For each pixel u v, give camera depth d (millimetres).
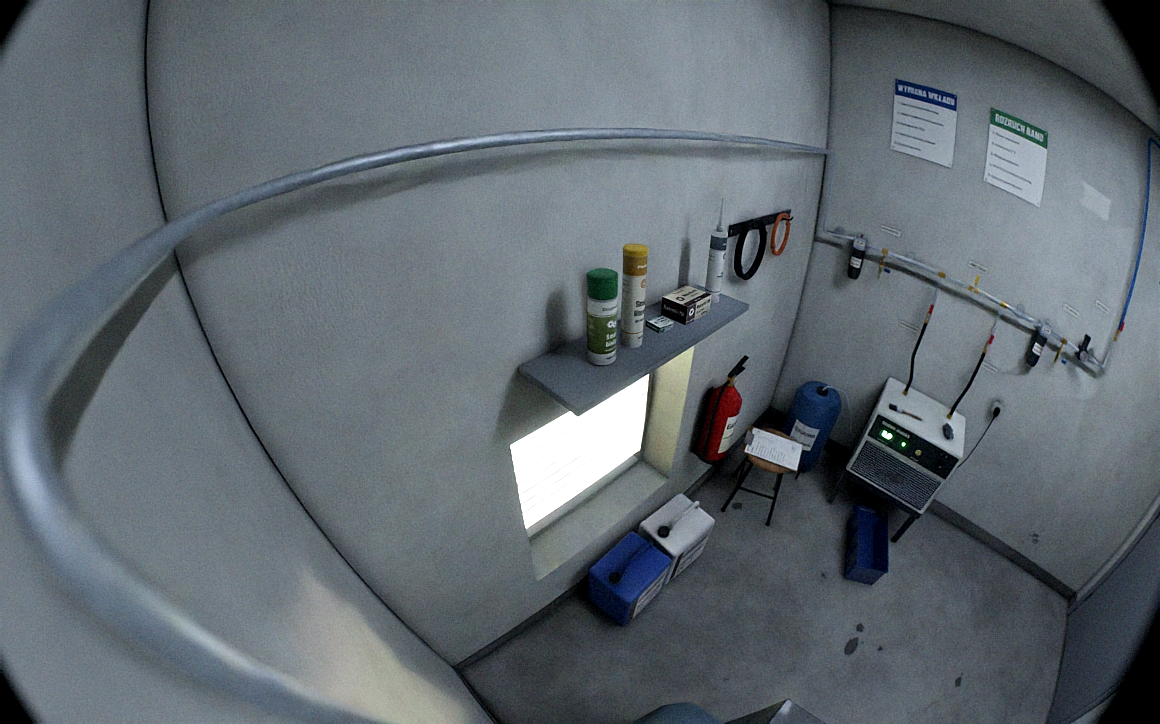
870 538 1738
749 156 1183
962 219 1222
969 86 866
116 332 175
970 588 1216
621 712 1211
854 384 2083
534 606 1518
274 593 300
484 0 479
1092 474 674
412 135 532
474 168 628
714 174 1087
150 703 54
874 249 1652
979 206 1113
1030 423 1104
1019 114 696
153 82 225
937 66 955
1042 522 1004
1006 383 1223
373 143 499
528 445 2622
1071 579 677
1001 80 690
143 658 71
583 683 1339
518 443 1333
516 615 1450
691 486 2143
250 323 480
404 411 738
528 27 551
